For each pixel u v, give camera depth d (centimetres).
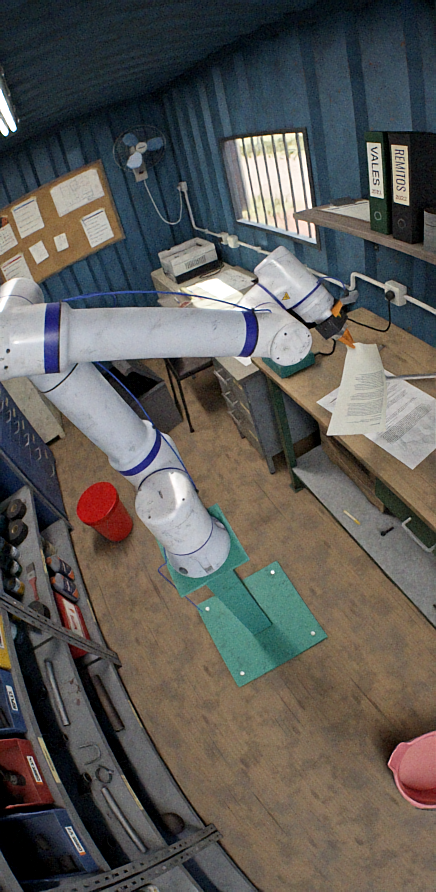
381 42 62.9
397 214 85.2
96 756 98.4
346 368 101.3
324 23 66.4
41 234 211.4
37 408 249.1
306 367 146.8
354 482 193.9
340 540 201.0
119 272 279.5
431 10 43.0
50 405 268.1
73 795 86.7
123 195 233.3
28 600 139.8
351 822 114.2
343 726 143.7
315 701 152.3
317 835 111.3
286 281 84.0
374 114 94.4
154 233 275.4
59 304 51.5
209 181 220.8
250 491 226.4
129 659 169.7
